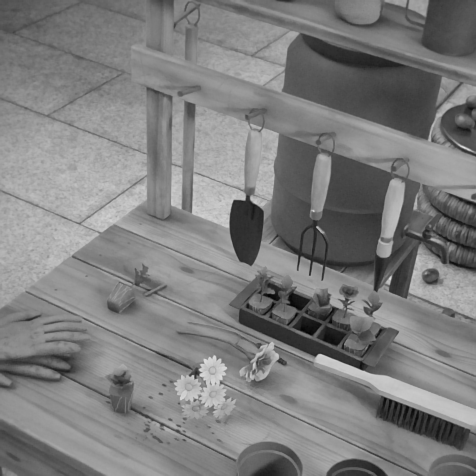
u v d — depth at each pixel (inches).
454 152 56.04
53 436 54.24
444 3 49.33
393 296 67.82
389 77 78.85
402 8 86.10
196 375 57.78
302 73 80.87
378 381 56.71
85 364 59.27
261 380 59.57
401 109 80.35
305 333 63.43
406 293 106.52
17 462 58.24
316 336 61.20
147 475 52.58
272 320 62.05
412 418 56.76
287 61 83.40
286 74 84.11
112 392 55.08
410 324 65.44
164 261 68.68
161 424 56.02
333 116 58.58
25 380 57.64
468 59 50.87
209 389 54.84
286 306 62.83
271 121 61.24
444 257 91.64
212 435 55.45
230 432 55.77
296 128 60.53
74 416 55.63
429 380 61.01
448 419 55.20
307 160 84.94
